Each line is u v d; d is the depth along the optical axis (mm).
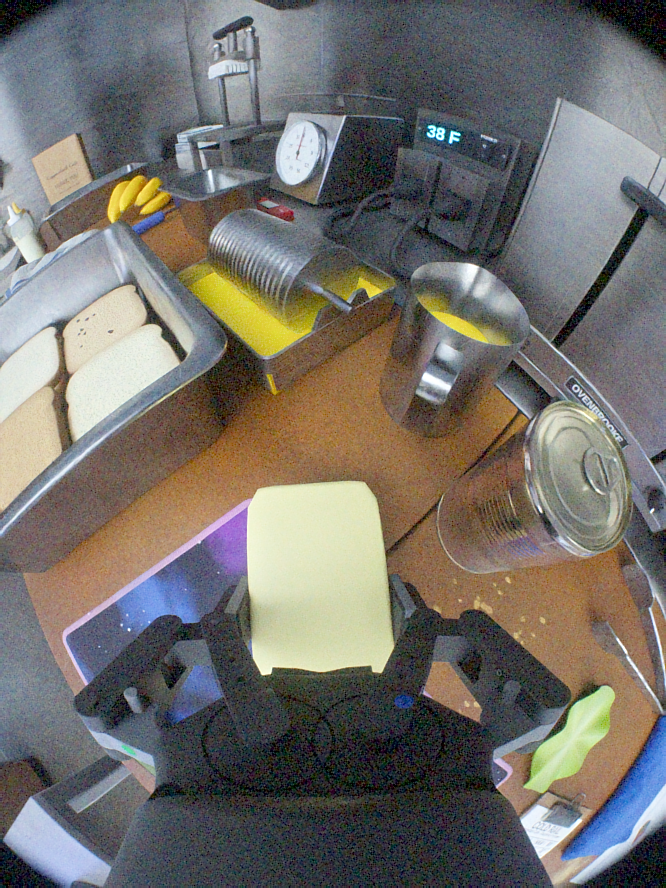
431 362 135
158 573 177
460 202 283
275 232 192
